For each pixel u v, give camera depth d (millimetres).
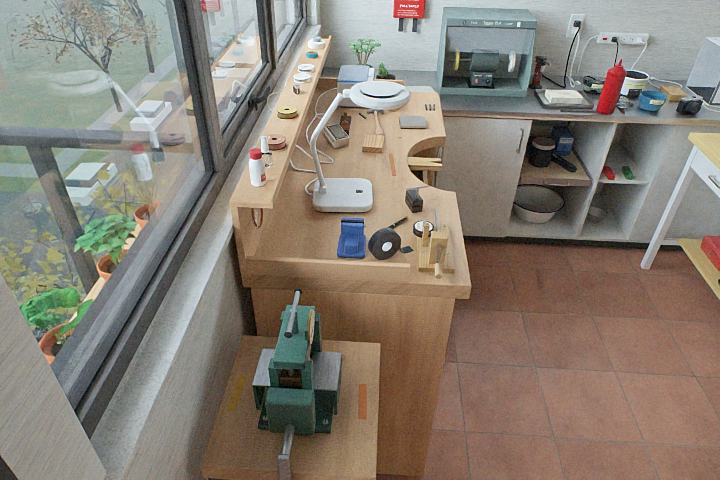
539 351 2278
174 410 956
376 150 1814
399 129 1978
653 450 1905
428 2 2628
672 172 2551
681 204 2657
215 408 1209
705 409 2051
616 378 2166
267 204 1158
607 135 2484
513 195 2663
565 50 2728
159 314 965
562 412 2030
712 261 2454
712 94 2587
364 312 1343
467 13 2481
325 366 1066
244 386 1140
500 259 2792
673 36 2653
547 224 2911
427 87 2613
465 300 2531
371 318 1355
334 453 1016
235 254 1314
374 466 996
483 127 2449
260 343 1240
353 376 1166
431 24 2691
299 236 1419
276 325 1393
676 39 2661
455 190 2667
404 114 2093
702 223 2718
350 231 1350
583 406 2053
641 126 2722
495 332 2364
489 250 2854
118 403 808
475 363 2220
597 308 2500
